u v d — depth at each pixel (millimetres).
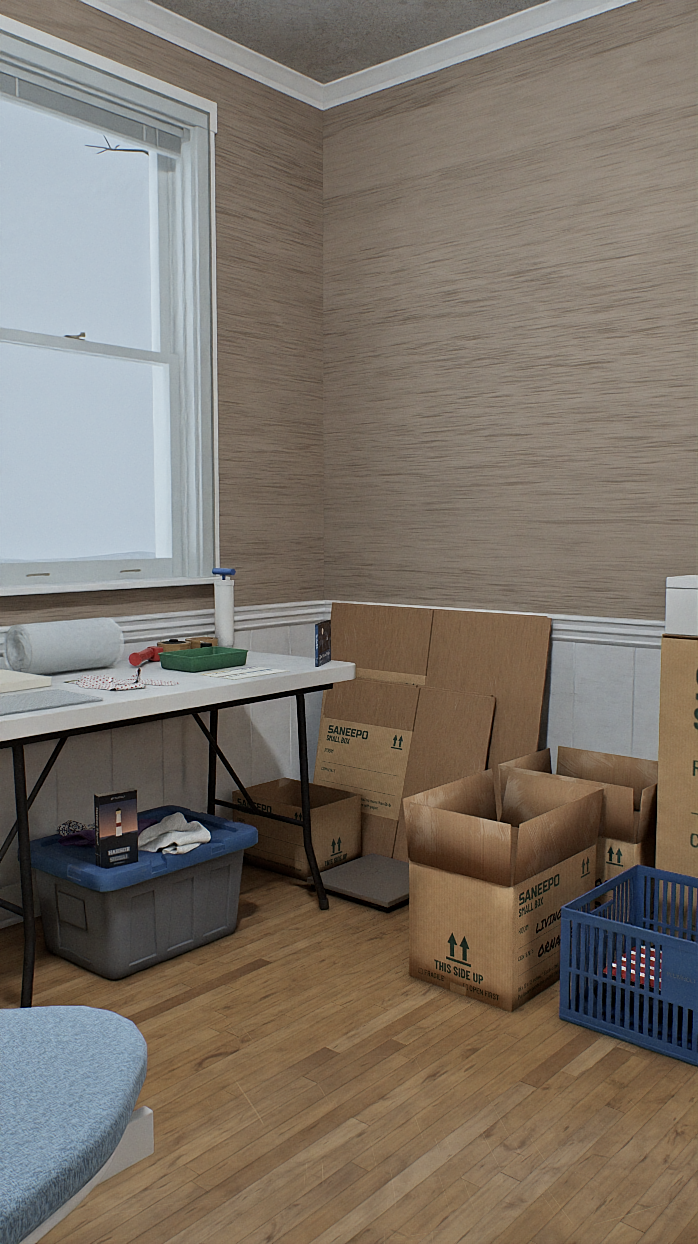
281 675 2844
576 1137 1954
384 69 3582
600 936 2337
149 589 3345
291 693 2952
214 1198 1778
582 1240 1673
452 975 2562
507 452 3414
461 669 3492
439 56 3447
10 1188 432
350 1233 1690
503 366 3402
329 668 2986
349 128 3750
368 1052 2269
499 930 2458
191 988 2583
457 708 3460
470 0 3146
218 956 2774
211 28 3322
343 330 3834
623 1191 1796
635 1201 1769
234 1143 1936
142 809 3361
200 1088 2125
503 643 3398
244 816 3522
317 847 3361
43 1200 440
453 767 3425
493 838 2445
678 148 2975
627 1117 2020
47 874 2741
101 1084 513
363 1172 1849
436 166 3518
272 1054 2261
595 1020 2359
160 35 3239
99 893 2592
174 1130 1978
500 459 3434
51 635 3047
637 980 2285
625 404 3134
